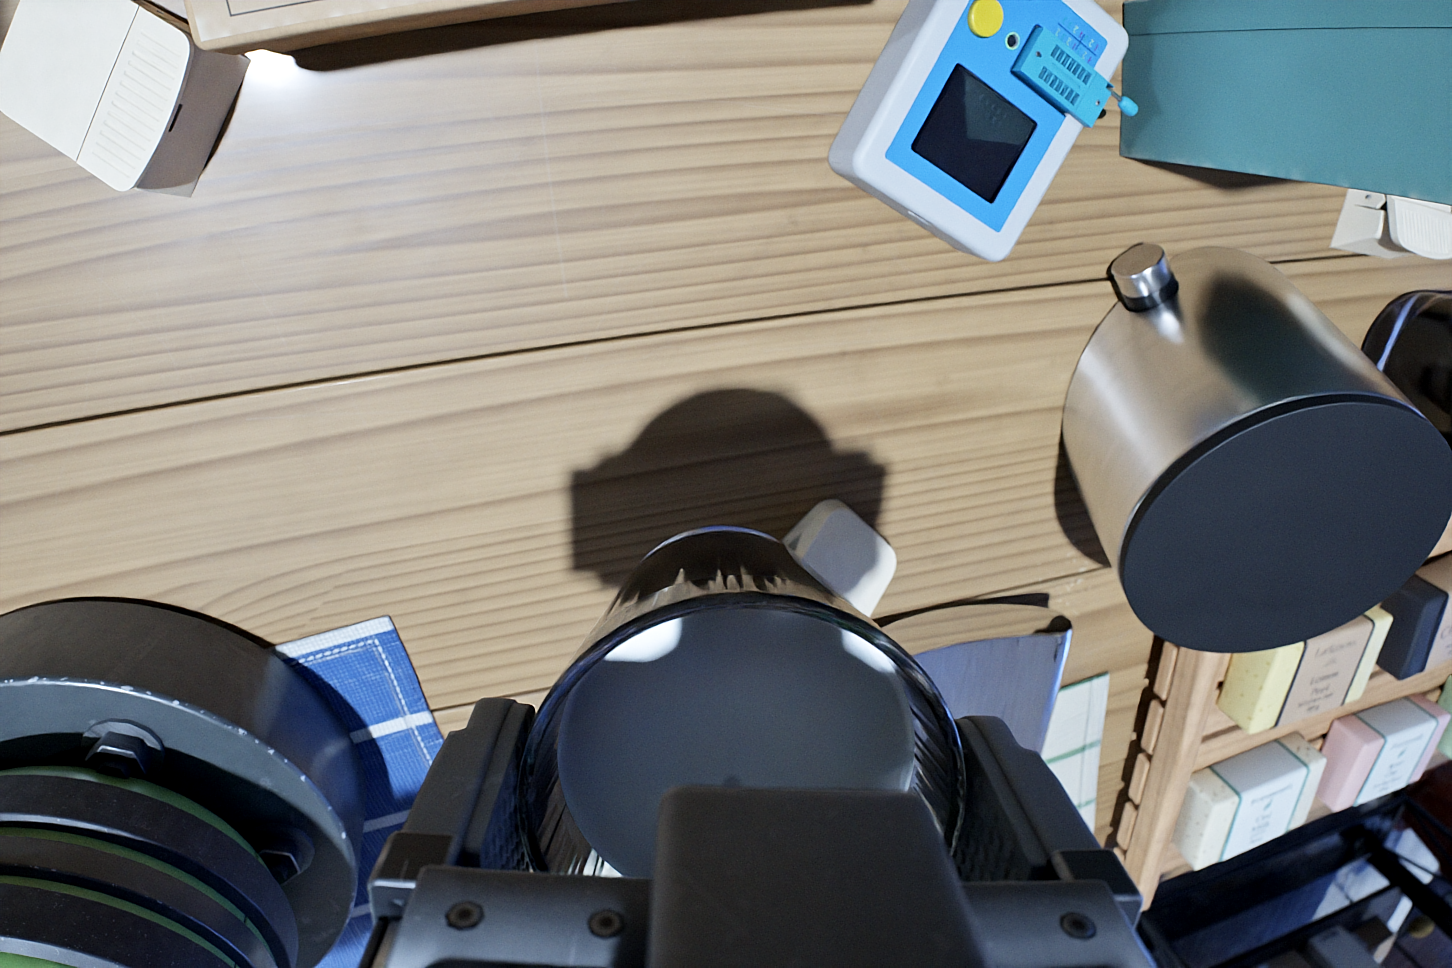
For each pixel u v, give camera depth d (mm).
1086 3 249
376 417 273
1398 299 369
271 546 282
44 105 197
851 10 256
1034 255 309
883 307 303
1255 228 330
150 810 226
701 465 311
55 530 259
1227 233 327
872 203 285
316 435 270
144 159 196
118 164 198
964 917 77
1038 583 383
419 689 319
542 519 304
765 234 280
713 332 290
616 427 296
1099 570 389
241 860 242
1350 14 196
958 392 326
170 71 191
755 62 255
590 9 237
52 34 192
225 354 251
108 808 218
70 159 217
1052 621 356
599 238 267
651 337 286
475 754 140
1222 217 323
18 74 195
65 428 247
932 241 296
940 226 270
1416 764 477
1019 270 310
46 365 238
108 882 201
